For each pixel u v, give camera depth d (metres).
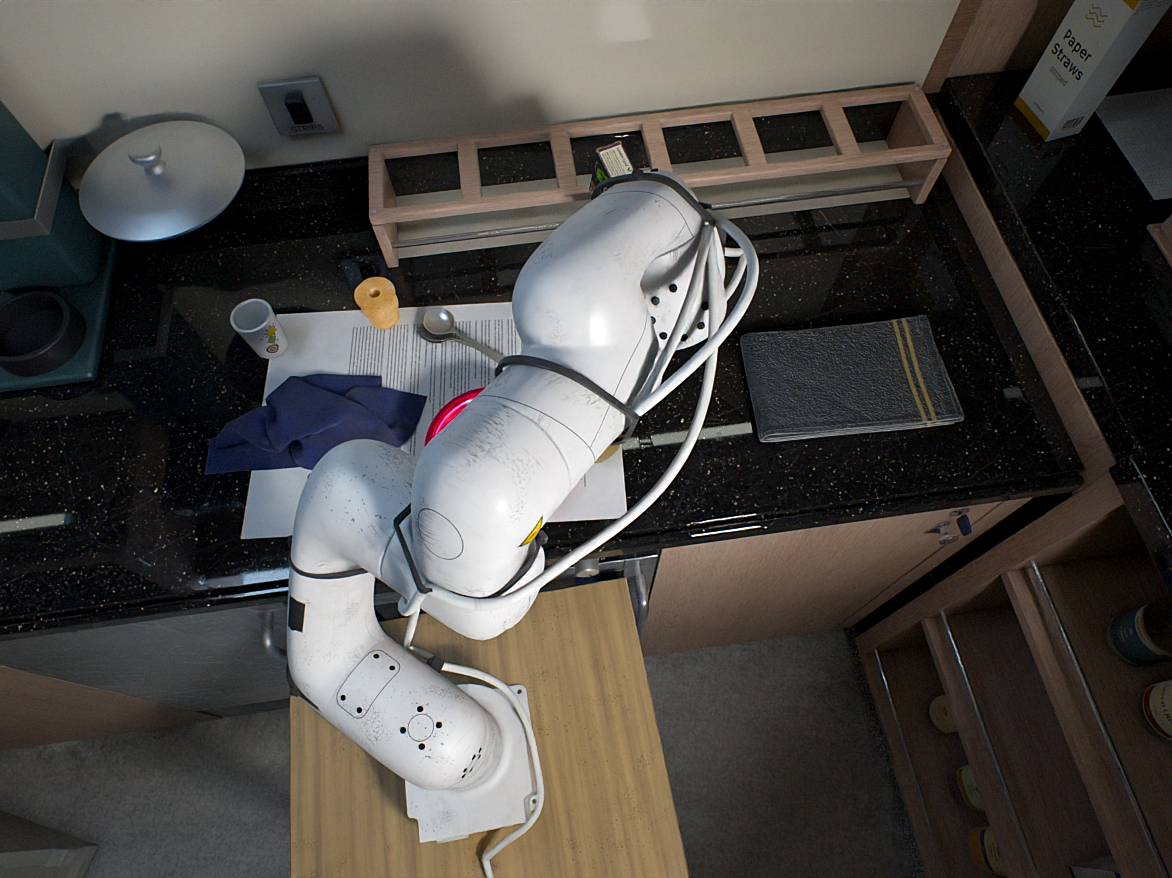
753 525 0.807
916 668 1.527
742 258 0.623
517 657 0.863
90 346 0.899
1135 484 0.741
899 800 1.503
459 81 0.889
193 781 1.542
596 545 0.457
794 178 1.020
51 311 0.922
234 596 0.782
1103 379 0.783
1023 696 1.193
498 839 0.781
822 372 0.865
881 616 1.593
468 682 0.852
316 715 0.839
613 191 0.493
